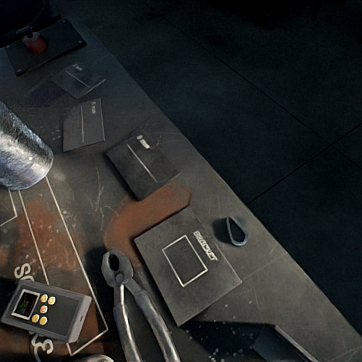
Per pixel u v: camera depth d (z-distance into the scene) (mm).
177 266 394
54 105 635
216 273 381
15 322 363
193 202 452
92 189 493
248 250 398
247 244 403
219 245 408
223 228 421
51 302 370
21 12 1324
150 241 420
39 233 460
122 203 469
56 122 603
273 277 374
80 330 368
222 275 379
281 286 366
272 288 367
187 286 377
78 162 532
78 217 466
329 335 330
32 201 497
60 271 420
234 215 430
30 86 689
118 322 355
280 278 372
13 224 477
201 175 477
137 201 467
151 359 342
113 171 508
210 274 382
